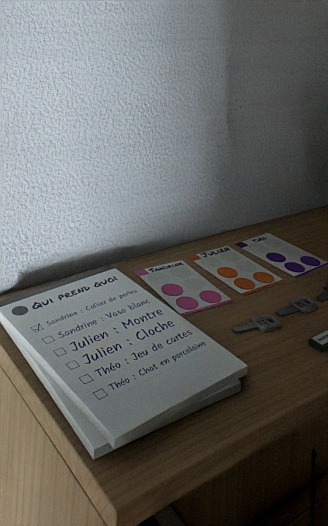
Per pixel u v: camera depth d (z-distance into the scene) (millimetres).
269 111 914
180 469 464
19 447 553
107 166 751
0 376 588
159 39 777
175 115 807
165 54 786
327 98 991
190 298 686
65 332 587
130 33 750
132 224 784
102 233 758
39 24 676
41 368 548
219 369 549
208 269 755
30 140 685
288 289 725
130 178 774
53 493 501
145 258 775
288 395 549
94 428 485
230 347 608
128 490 445
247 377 567
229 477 915
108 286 672
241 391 549
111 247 768
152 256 781
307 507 985
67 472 483
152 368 544
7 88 662
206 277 738
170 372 541
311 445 1025
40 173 697
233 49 856
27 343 571
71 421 496
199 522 887
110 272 702
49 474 507
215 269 756
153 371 541
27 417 541
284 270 767
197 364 554
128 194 775
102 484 448
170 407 501
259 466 953
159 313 627
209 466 478
